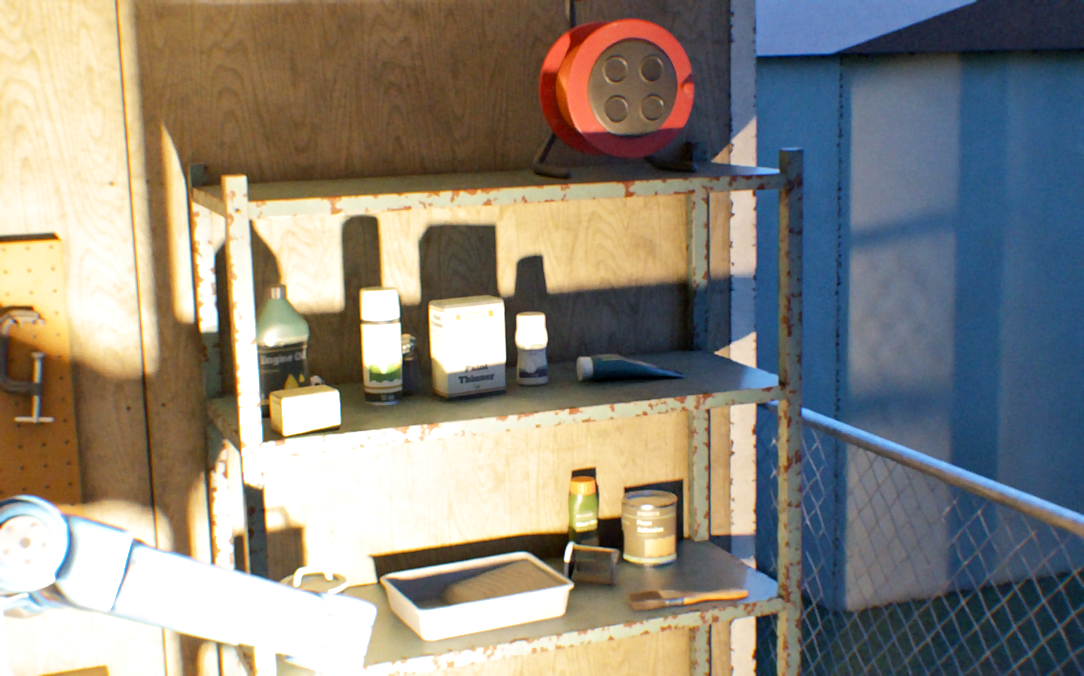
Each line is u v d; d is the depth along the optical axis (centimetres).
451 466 293.0
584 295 297.3
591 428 302.5
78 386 265.2
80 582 188.3
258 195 241.7
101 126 259.6
